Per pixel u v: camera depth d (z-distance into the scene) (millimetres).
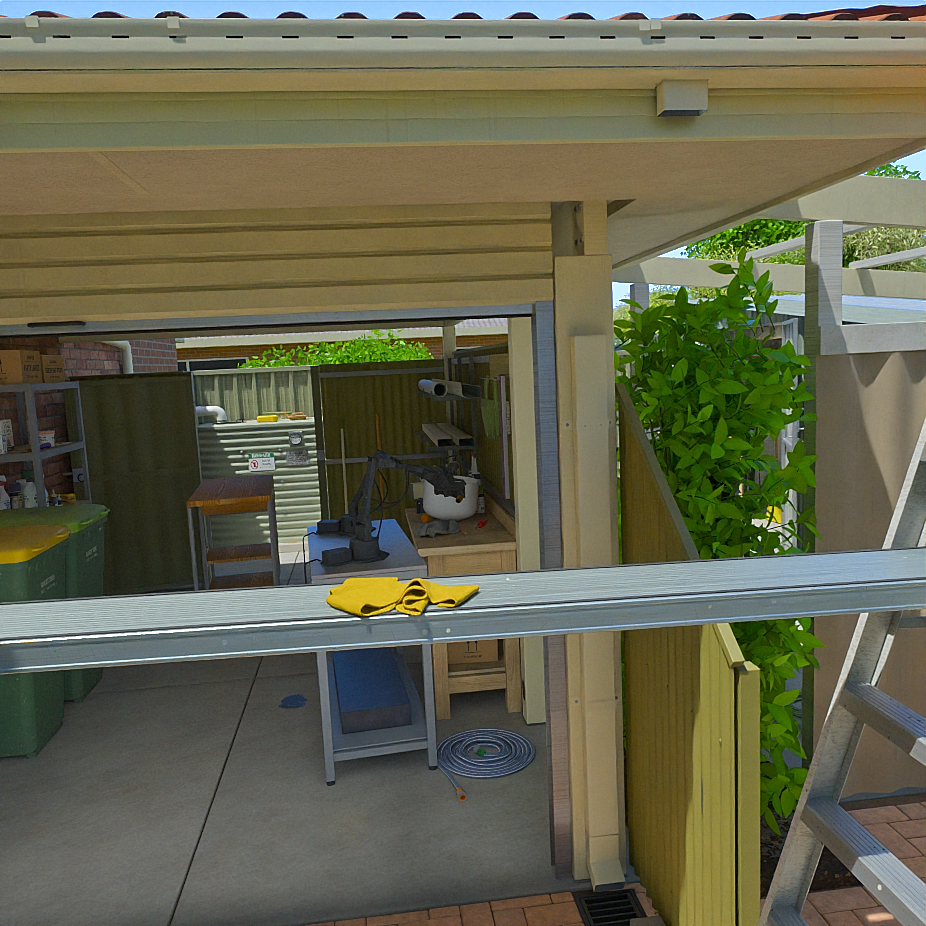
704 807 2025
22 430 5401
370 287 2360
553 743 2622
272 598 1365
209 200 2149
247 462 7683
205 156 1716
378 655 4160
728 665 1852
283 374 8303
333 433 6680
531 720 3825
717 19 1653
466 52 1501
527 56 1517
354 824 3069
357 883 2717
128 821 3166
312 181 1990
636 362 2915
